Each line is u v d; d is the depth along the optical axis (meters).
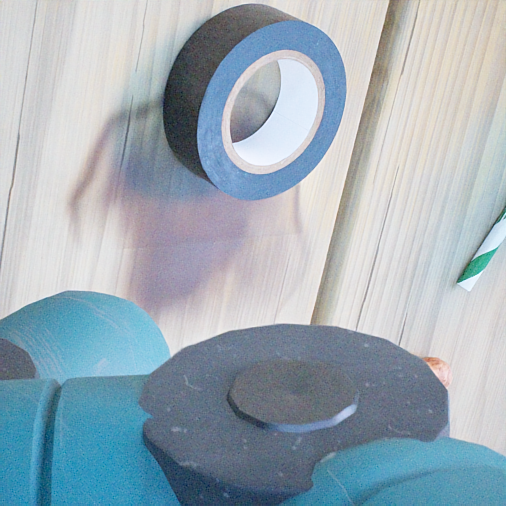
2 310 0.337
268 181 0.352
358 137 0.407
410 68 0.397
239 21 0.331
